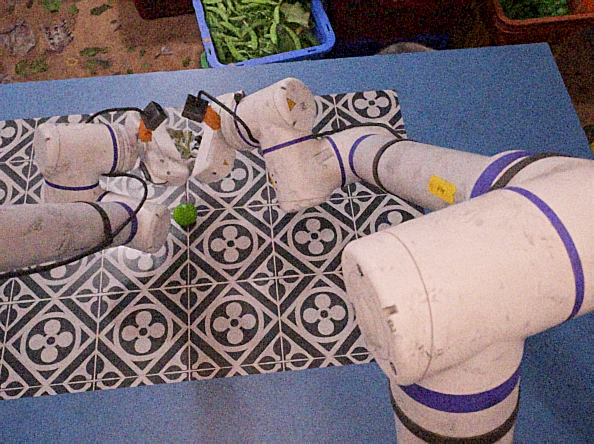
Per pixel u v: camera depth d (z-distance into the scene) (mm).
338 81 1450
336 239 1239
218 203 1282
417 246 365
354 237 1241
